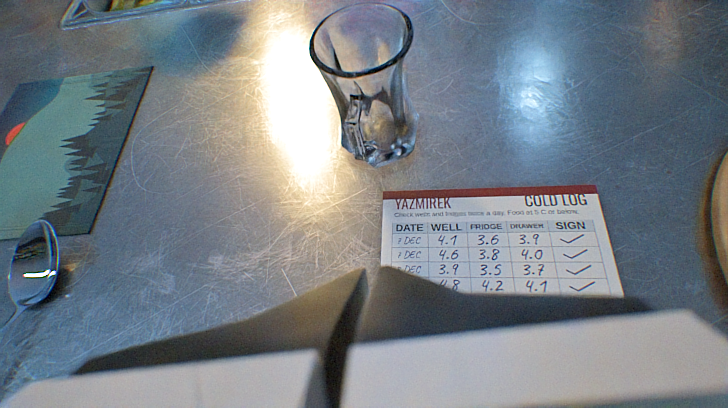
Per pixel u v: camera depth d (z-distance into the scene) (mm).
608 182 277
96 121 400
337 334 59
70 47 478
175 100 398
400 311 59
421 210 282
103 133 389
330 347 53
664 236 253
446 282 254
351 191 309
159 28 466
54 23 513
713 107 292
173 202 334
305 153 336
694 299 232
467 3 395
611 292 234
